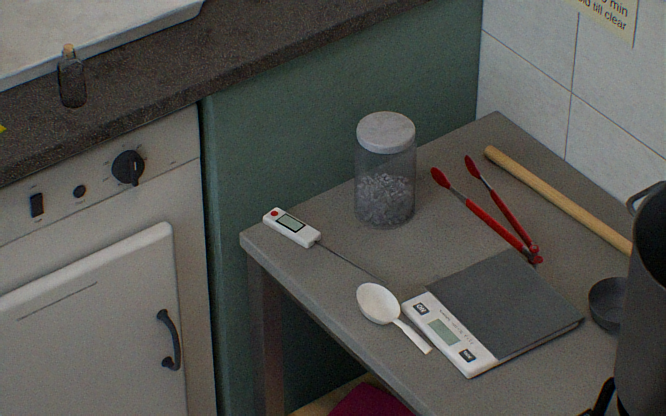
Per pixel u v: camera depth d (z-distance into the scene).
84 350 2.861
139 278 2.851
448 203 2.920
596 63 2.835
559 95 2.953
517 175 2.955
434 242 2.846
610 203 2.920
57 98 2.641
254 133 2.847
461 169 2.988
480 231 2.867
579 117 2.931
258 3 2.833
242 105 2.796
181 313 3.014
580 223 2.881
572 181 2.964
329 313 2.721
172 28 2.780
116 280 2.820
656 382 2.327
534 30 2.938
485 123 3.085
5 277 2.713
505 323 2.665
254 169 2.893
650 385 2.340
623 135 2.852
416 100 3.054
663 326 2.265
